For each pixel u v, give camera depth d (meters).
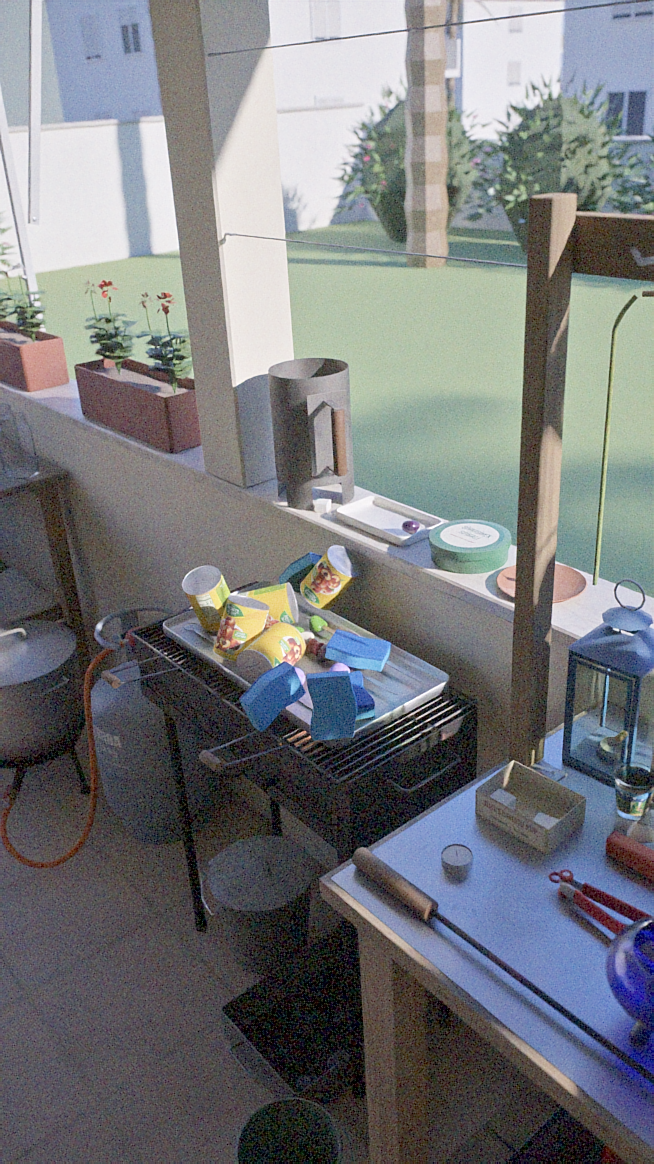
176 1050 1.909
